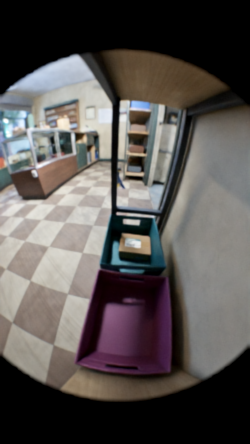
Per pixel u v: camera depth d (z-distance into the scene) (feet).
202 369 0.337
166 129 4.066
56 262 2.168
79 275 2.007
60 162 4.659
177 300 1.283
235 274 0.531
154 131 3.804
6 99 2.813
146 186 5.705
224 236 0.721
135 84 0.586
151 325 1.285
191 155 1.247
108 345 1.049
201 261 0.994
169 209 2.123
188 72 0.255
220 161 0.727
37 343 0.908
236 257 0.559
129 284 1.615
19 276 1.749
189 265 1.211
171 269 1.710
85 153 7.342
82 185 5.517
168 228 2.099
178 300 1.257
